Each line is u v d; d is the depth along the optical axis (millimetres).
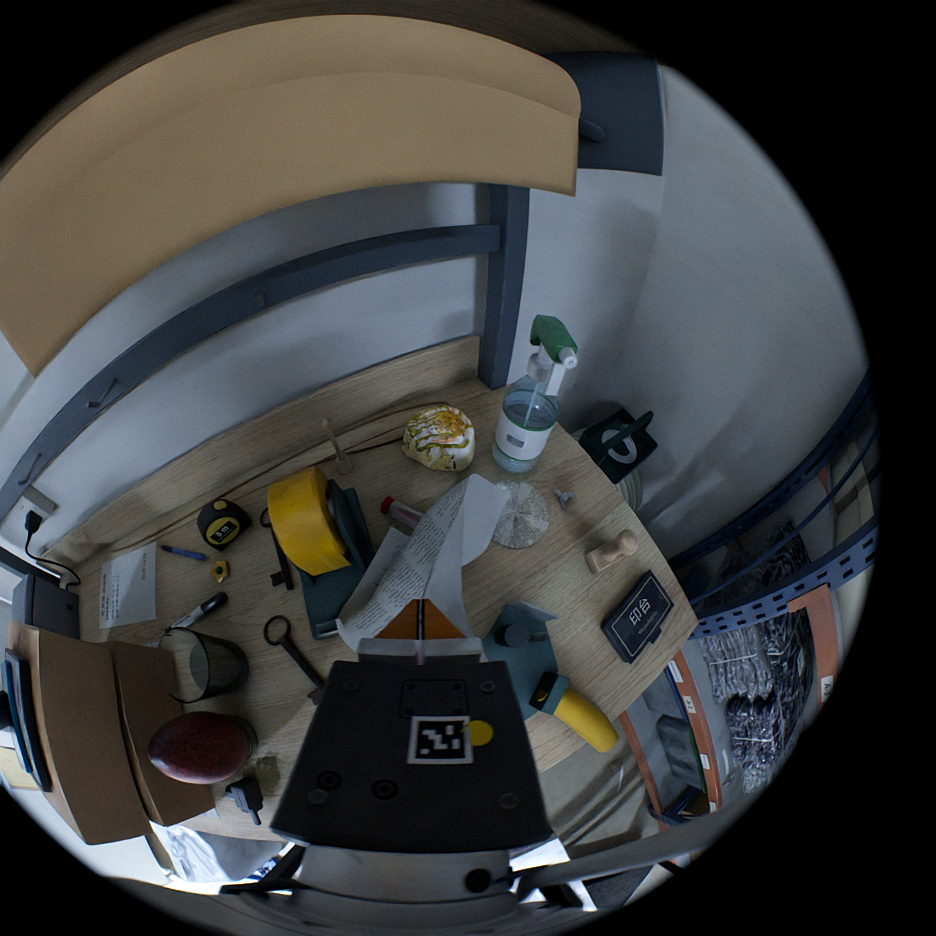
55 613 254
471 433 374
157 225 60
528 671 242
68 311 59
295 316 331
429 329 431
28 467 184
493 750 60
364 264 256
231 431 390
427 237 250
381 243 242
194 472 404
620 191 250
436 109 54
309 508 250
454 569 227
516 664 249
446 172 87
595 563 276
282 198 78
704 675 256
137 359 215
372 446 444
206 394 354
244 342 326
